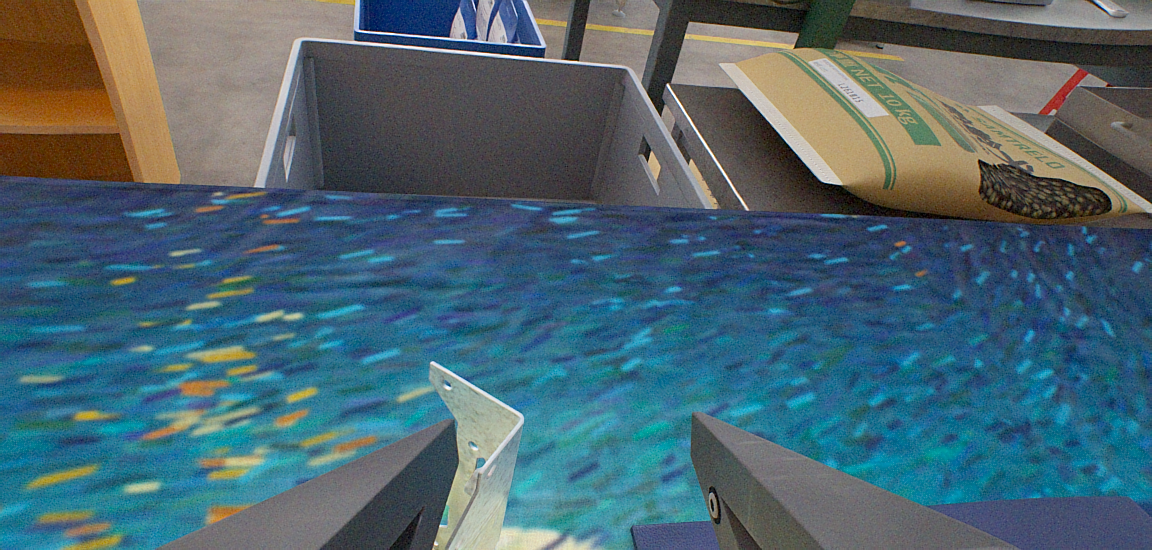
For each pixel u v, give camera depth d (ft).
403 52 3.001
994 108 4.072
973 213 2.928
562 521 0.981
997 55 4.430
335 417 1.046
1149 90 3.948
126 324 1.109
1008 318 1.571
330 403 1.064
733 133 3.377
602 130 3.484
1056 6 4.683
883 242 1.727
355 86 3.064
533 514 0.981
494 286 1.338
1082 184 3.153
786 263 1.580
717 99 3.660
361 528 0.273
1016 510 1.128
